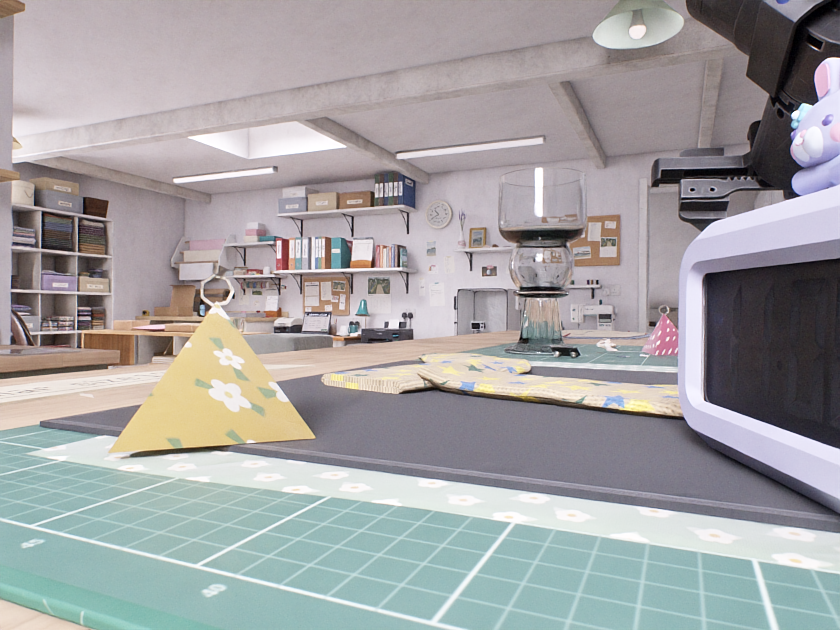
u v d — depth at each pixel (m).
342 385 0.360
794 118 0.169
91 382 0.410
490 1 2.416
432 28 2.650
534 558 0.119
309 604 0.100
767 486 0.161
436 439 0.216
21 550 0.121
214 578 0.109
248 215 6.283
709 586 0.108
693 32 2.534
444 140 4.383
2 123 1.853
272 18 2.572
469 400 0.312
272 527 0.135
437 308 5.394
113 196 5.820
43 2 2.453
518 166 5.096
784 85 0.312
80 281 5.151
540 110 3.714
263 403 0.213
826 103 0.157
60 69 3.140
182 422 0.200
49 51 2.921
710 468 0.179
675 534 0.132
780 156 0.342
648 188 4.699
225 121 3.579
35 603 0.102
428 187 5.438
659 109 3.677
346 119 3.921
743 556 0.121
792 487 0.154
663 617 0.096
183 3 2.452
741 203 6.078
